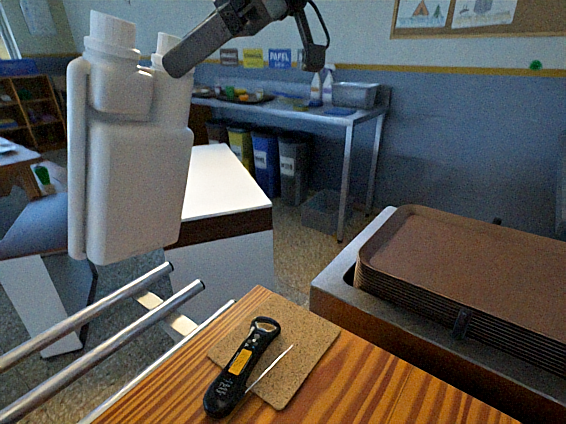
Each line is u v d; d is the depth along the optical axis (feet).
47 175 7.260
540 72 5.830
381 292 2.058
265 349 1.596
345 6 7.342
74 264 5.536
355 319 2.019
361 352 1.604
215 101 8.284
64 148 14.844
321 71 8.295
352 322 2.046
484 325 1.728
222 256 4.100
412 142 7.629
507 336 1.704
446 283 1.973
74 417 4.247
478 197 7.245
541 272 2.061
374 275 2.029
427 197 7.933
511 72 6.065
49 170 8.116
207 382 1.470
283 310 1.838
